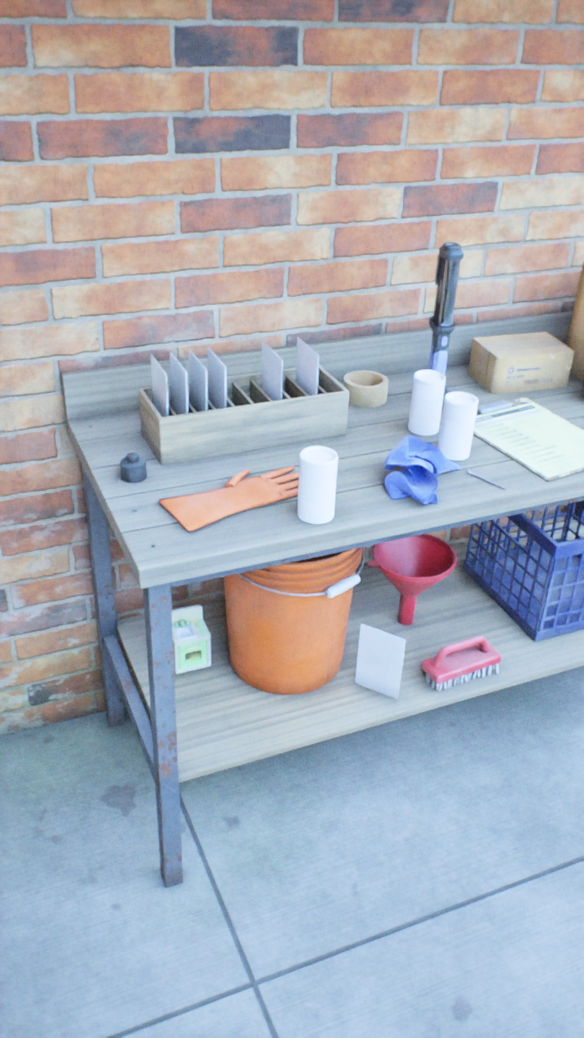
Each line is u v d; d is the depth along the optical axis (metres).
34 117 1.636
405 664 2.129
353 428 1.946
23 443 1.940
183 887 1.968
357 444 1.884
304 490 1.592
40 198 1.708
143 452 1.820
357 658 2.031
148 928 1.883
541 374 2.135
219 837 2.081
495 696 2.511
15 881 1.965
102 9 1.593
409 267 2.096
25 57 1.584
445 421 1.810
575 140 2.101
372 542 1.699
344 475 1.771
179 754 1.867
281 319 2.034
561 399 2.114
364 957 1.847
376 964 1.835
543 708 2.478
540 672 2.123
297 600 1.871
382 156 1.934
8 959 1.815
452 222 2.081
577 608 2.324
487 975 1.824
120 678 2.079
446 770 2.277
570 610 2.207
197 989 1.777
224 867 2.014
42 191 1.704
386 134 1.913
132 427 1.912
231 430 1.798
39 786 2.187
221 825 2.110
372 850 2.067
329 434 1.897
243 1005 1.754
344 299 2.071
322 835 2.097
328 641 1.979
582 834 2.126
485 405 2.032
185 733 1.917
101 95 1.661
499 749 2.344
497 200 2.099
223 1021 1.726
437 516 1.685
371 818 2.143
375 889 1.981
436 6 1.820
